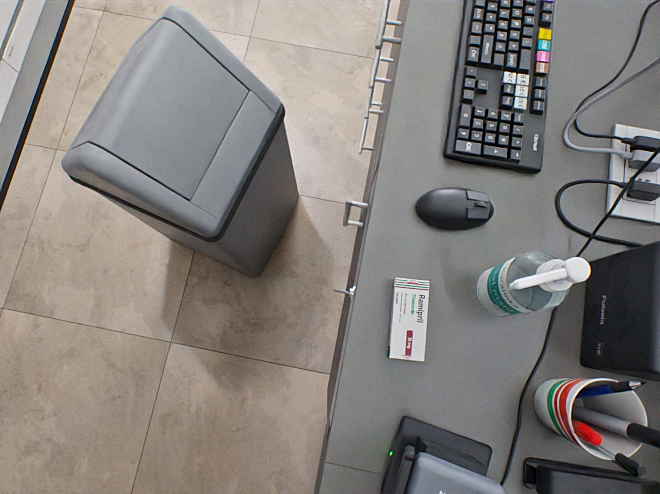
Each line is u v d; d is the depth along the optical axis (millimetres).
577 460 568
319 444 1444
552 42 669
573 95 669
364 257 620
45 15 1635
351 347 596
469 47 656
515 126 631
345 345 619
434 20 694
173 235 1302
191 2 1769
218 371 1489
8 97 1514
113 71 1709
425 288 589
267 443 1445
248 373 1488
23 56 1544
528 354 594
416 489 412
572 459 568
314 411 1464
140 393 1475
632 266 517
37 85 1661
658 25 693
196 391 1477
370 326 601
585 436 449
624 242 619
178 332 1515
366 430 575
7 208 1601
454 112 645
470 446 556
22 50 1535
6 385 1480
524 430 575
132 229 1586
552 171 645
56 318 1524
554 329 601
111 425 1456
